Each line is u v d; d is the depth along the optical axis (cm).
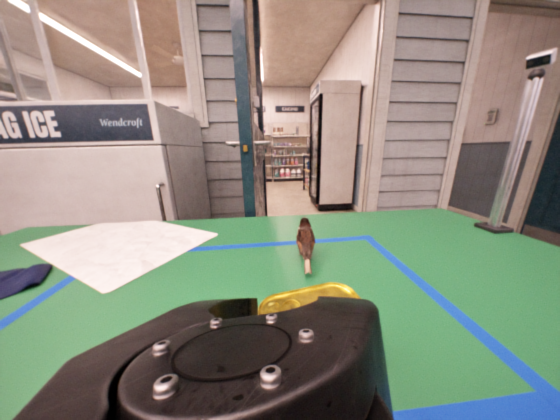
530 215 194.9
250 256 44.0
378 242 49.6
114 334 25.3
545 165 182.2
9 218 93.4
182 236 54.8
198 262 41.9
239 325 5.7
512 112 223.1
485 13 145.7
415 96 159.7
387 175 177.4
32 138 85.3
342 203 324.0
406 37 148.2
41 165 88.3
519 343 23.0
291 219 67.3
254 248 47.6
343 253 44.6
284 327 5.4
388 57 148.9
